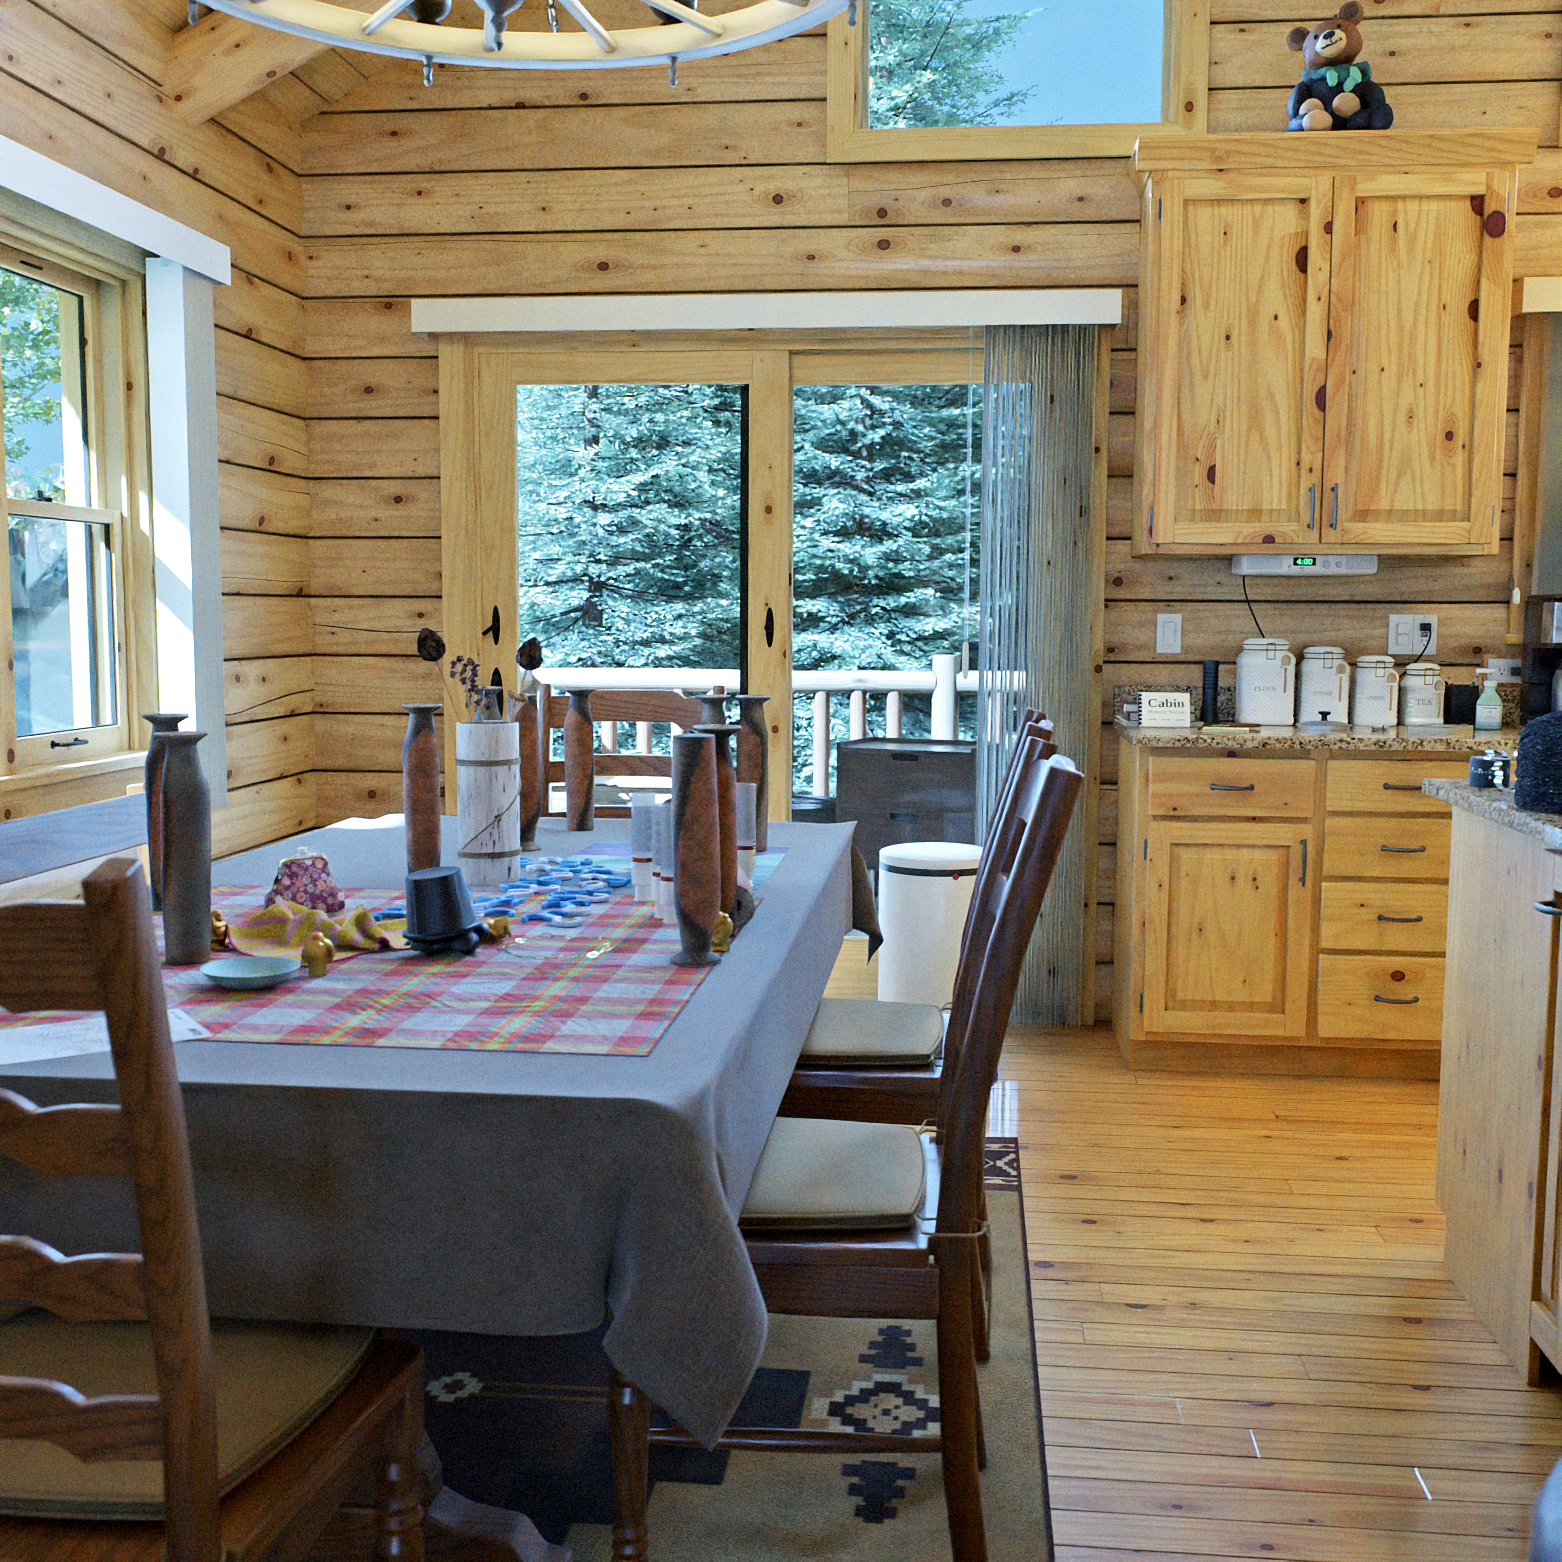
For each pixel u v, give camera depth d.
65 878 3.768
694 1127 1.559
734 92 4.871
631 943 2.323
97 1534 1.342
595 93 4.912
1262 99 4.714
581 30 4.898
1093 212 4.797
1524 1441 2.492
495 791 2.795
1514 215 4.382
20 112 3.533
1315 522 4.495
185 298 3.999
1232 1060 4.484
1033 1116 4.087
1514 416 4.732
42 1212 1.633
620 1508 2.016
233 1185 1.609
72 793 3.749
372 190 5.007
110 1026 1.146
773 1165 2.131
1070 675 4.825
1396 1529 2.250
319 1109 1.585
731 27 2.717
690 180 4.905
